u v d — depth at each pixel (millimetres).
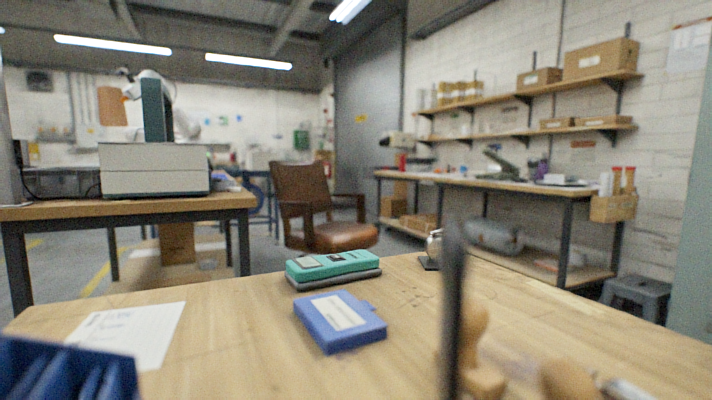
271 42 7642
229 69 7542
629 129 2353
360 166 6305
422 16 4427
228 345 343
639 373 303
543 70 2649
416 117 4568
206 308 425
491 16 3396
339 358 322
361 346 343
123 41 5219
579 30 2623
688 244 1726
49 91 6278
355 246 1964
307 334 365
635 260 2362
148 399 266
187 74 7206
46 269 2983
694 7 2012
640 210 2319
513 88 3203
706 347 346
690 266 1724
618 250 2355
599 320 402
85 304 433
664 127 2174
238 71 7629
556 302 450
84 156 6645
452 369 143
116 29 6587
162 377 293
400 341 353
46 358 209
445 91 3791
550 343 351
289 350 335
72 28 6305
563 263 2107
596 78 2315
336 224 2256
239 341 350
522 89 2838
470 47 3679
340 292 439
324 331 342
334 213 5992
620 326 388
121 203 1121
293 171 2275
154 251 2810
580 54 2385
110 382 208
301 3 5387
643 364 317
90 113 6549
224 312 414
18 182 1050
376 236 2167
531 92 2834
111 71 6385
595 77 2294
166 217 1212
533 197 2279
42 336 357
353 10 3870
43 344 209
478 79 3598
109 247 2107
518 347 343
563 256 2105
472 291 485
